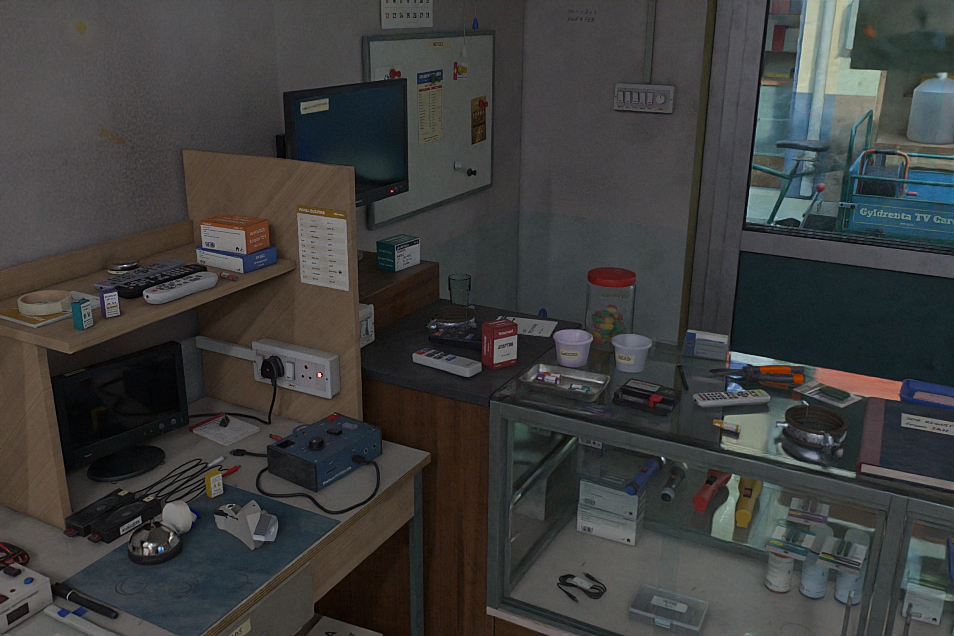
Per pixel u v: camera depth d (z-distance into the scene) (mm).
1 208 1562
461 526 1935
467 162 2987
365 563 2108
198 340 2008
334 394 1849
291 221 1799
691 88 3004
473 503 1901
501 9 3051
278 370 1864
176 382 1774
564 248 3396
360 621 2173
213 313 1980
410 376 1886
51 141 1626
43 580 1334
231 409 2005
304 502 1637
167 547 1452
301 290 1839
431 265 2319
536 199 3393
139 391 1715
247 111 2057
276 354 1873
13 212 1583
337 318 1814
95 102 1695
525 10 3203
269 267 1771
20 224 1599
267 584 1408
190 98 1900
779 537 1789
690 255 3249
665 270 3229
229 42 1972
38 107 1592
